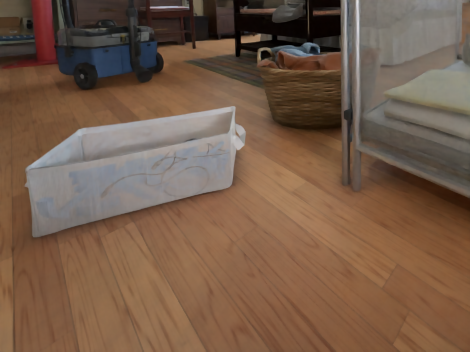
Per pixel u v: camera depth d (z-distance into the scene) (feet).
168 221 2.087
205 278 1.654
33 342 1.340
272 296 1.552
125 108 4.321
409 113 2.296
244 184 2.515
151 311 1.476
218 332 1.382
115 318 1.443
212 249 1.849
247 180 2.572
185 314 1.462
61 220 2.064
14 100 4.654
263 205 2.254
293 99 3.529
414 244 1.888
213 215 2.146
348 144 2.483
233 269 1.710
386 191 2.423
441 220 2.098
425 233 1.979
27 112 4.149
